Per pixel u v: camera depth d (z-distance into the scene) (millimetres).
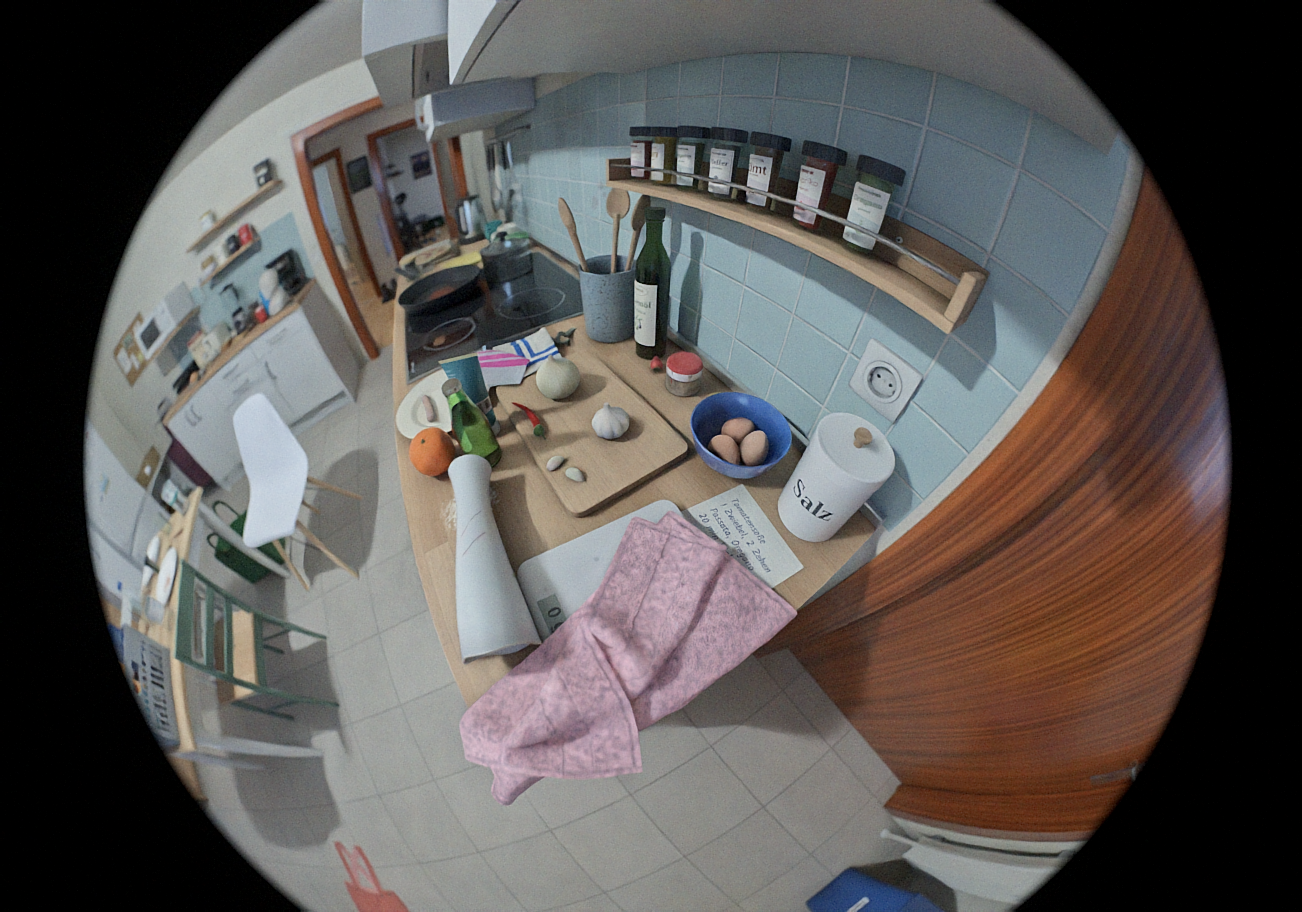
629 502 467
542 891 493
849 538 439
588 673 301
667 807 772
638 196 569
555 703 270
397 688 922
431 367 641
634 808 767
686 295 616
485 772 791
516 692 302
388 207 2396
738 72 250
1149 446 100
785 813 732
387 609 1116
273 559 1058
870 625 692
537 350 655
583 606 349
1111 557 165
